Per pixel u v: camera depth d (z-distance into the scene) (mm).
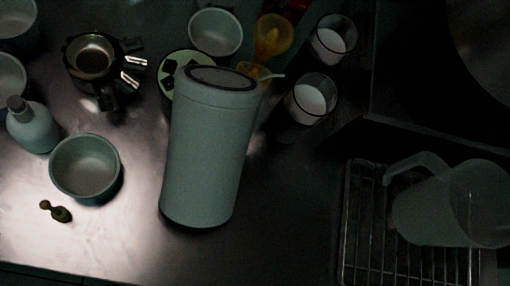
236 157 479
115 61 560
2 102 553
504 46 424
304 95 563
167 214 507
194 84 431
